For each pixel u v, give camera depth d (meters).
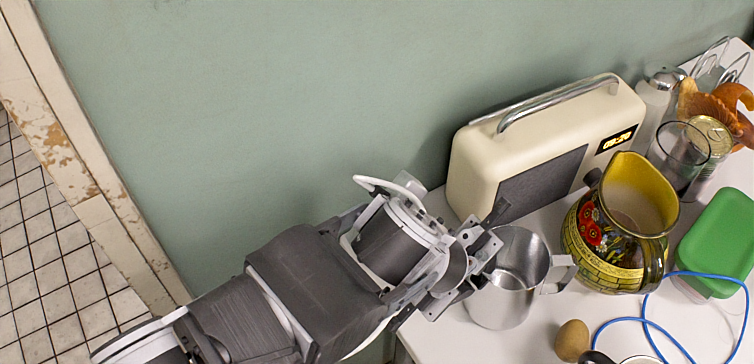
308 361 0.394
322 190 0.669
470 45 0.619
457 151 0.669
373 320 0.417
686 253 0.661
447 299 0.570
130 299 1.486
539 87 0.762
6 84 0.348
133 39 0.399
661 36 0.851
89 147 0.430
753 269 0.720
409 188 0.549
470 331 0.679
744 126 0.758
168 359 0.338
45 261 1.550
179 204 0.555
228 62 0.465
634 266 0.629
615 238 0.617
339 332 0.382
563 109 0.682
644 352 0.657
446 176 0.803
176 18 0.407
